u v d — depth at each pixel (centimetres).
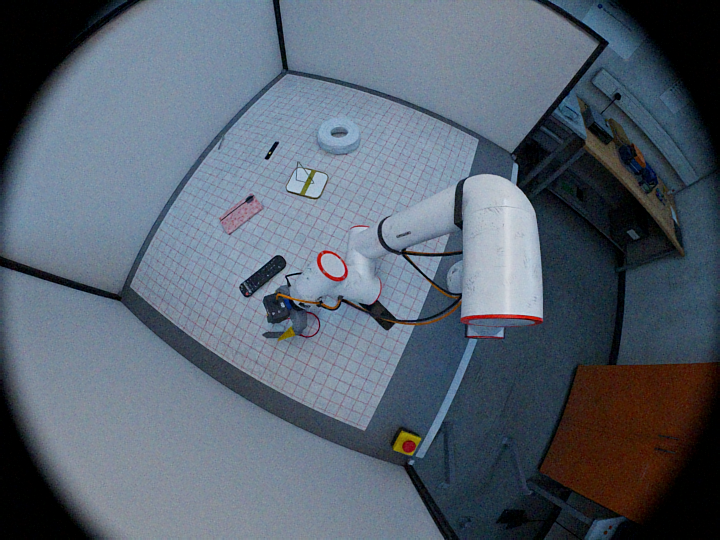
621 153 104.5
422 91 98.4
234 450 42.2
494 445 141.0
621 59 70.0
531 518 123.6
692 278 88.7
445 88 91.3
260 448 49.0
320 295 60.6
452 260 90.2
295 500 35.1
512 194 30.2
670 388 63.2
